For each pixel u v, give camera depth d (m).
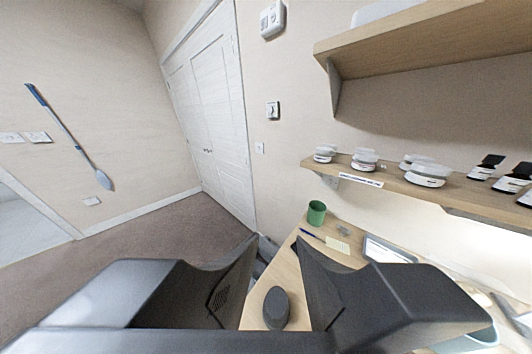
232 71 0.738
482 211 0.195
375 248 0.475
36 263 1.095
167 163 1.758
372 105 0.396
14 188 0.985
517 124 0.262
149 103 1.455
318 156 0.365
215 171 1.536
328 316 0.054
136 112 1.393
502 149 0.283
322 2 0.384
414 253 0.466
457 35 0.194
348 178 0.308
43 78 0.963
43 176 1.070
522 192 0.234
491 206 0.190
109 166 1.346
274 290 0.316
